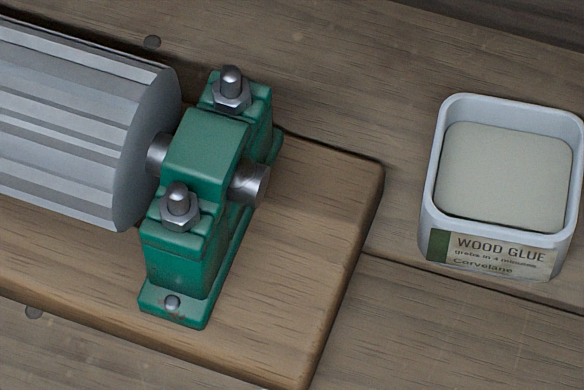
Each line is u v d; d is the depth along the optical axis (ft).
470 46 2.766
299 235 2.476
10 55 2.283
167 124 2.381
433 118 2.692
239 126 2.283
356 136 2.674
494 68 2.742
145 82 2.289
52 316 2.509
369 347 2.481
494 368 2.461
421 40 2.772
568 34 2.711
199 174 2.245
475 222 2.404
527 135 2.558
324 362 2.468
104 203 2.270
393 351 2.477
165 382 2.452
